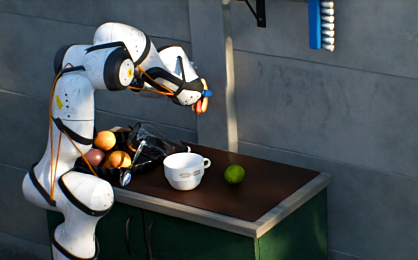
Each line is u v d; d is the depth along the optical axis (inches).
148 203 135.72
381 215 140.87
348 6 133.58
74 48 119.11
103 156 144.41
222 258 133.03
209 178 140.28
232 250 131.71
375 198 140.52
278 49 141.24
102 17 155.92
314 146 143.16
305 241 138.96
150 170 143.42
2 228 183.28
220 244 132.46
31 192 118.35
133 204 137.21
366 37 133.60
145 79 125.24
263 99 145.21
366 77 135.49
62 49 119.59
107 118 161.89
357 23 133.66
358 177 140.91
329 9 131.34
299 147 144.53
